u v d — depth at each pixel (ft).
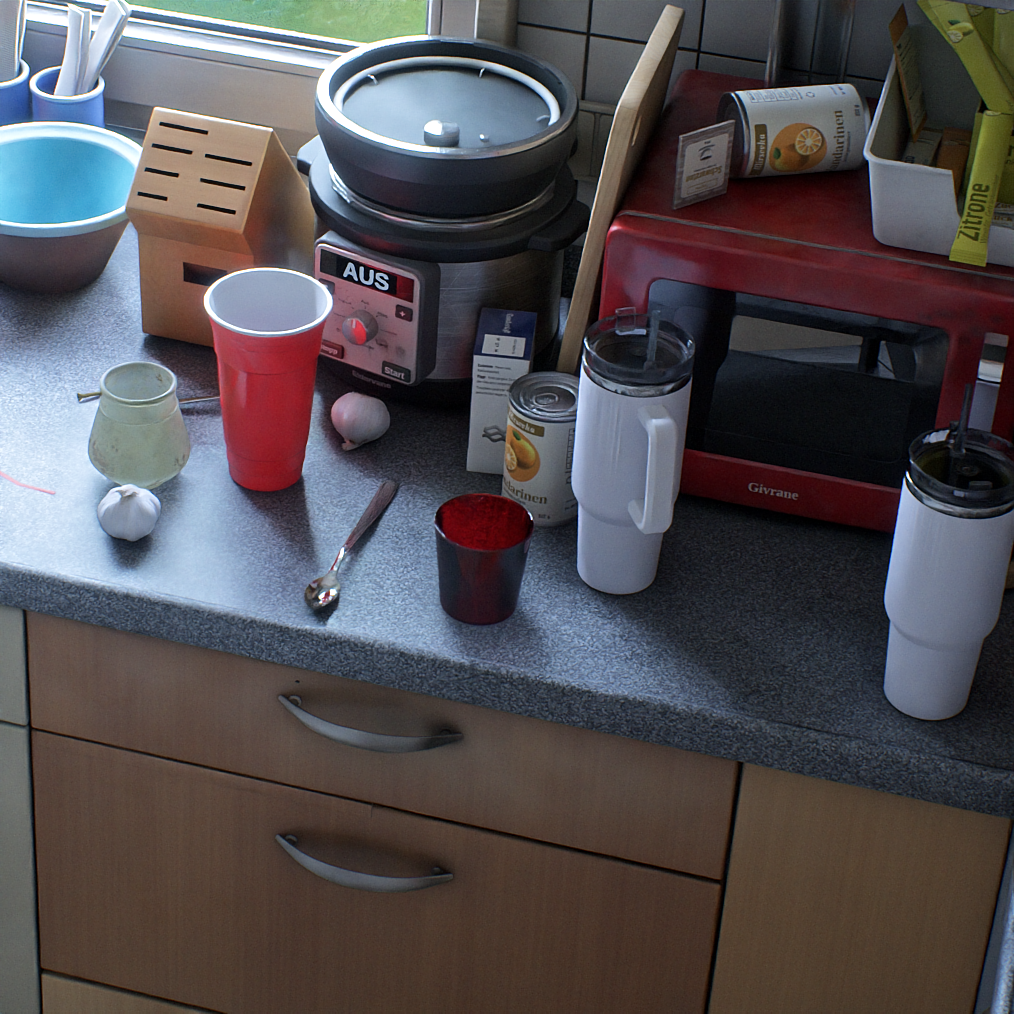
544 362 8.247
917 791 6.975
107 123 9.259
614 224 7.423
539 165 7.767
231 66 8.937
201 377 8.257
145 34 8.996
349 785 7.578
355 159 7.755
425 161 7.652
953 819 7.069
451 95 8.092
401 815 7.585
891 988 7.420
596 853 7.485
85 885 8.064
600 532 7.337
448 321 7.935
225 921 7.982
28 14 9.082
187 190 8.021
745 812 7.245
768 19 8.138
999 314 7.203
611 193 7.445
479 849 7.568
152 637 7.496
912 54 7.779
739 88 8.099
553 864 7.522
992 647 7.321
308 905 7.857
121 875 8.002
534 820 7.459
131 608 7.379
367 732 7.327
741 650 7.267
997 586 6.826
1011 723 7.061
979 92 7.440
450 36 8.255
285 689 7.462
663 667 7.194
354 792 7.586
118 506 7.488
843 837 7.198
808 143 7.519
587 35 8.330
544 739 7.304
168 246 8.182
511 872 7.580
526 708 7.184
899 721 7.050
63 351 8.346
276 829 7.739
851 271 7.261
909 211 7.257
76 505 7.688
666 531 7.698
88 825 7.933
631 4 8.234
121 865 7.981
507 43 8.290
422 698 7.346
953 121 7.938
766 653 7.260
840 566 7.595
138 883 8.000
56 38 9.062
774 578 7.536
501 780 7.418
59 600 7.435
